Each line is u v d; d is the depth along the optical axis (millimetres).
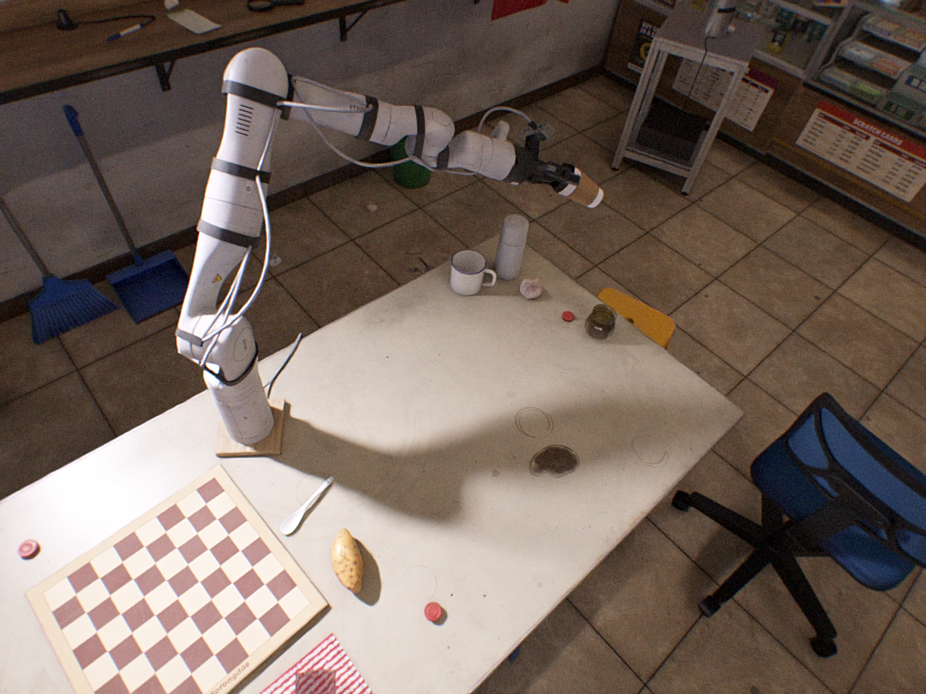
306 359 1353
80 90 1950
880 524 1172
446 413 1291
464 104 3234
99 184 2082
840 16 2767
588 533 1145
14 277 2188
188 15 1867
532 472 1218
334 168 2897
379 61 2678
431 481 1187
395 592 1047
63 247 2241
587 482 1213
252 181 933
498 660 991
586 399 1345
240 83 890
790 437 1339
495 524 1141
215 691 922
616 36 3688
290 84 964
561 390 1356
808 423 1260
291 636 981
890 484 1123
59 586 999
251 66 890
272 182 2701
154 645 955
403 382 1334
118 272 2351
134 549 1047
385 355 1378
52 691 913
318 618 1010
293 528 1097
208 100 2260
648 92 3273
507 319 1481
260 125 917
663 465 1253
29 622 971
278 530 1099
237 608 1000
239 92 893
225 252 946
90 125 2037
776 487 1482
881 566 1360
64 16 1725
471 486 1187
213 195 926
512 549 1113
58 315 2192
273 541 1076
